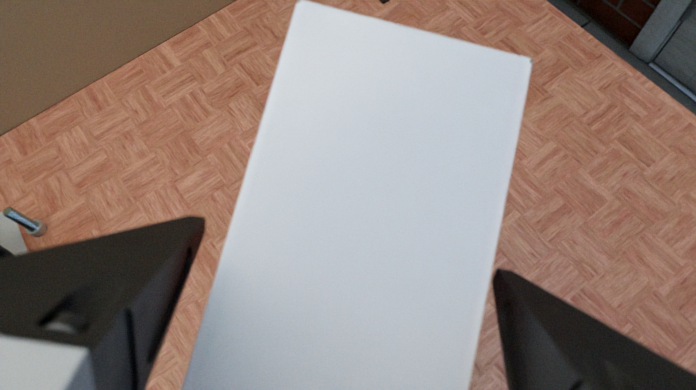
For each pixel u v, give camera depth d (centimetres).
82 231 52.1
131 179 54.3
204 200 52.9
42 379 6.7
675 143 53.0
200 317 47.7
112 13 55.2
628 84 56.3
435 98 13.5
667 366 10.3
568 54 58.4
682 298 46.3
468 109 13.4
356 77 13.5
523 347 11.7
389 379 12.1
